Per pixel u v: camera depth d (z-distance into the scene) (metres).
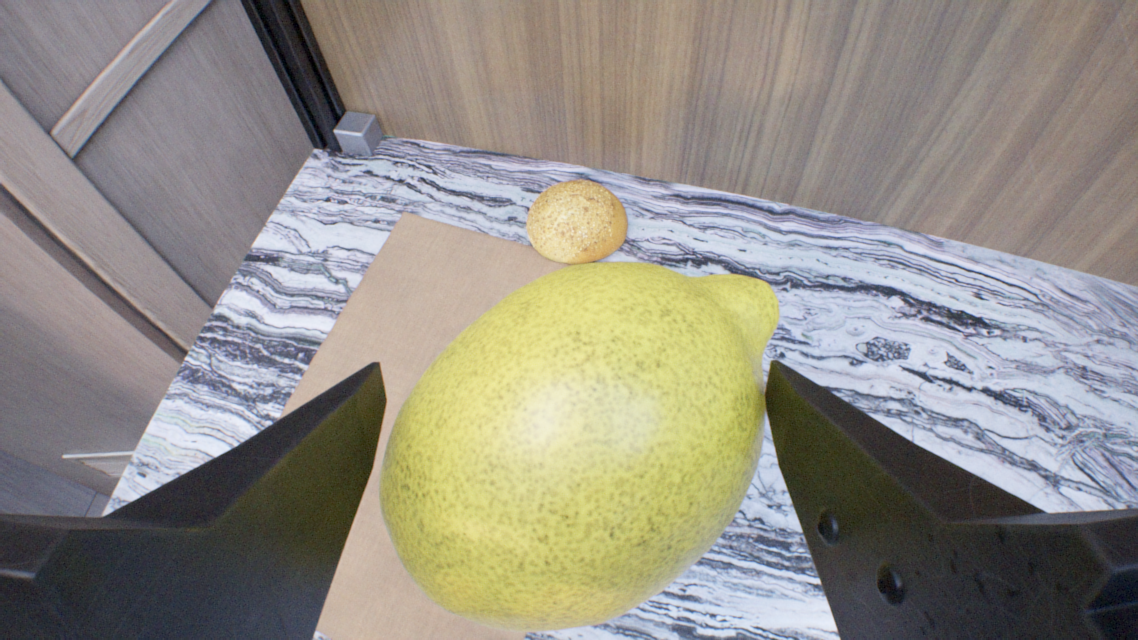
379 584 0.349
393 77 0.478
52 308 0.607
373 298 0.450
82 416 0.861
